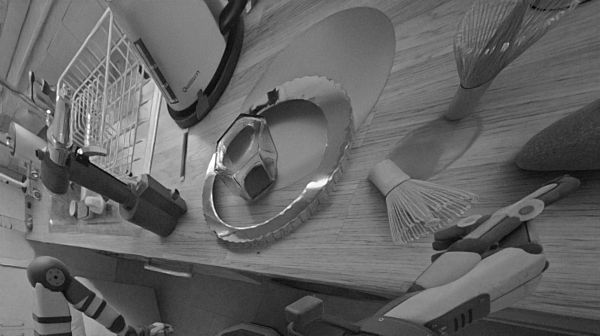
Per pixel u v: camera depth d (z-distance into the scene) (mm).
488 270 141
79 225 867
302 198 286
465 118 206
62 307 455
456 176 213
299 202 289
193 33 310
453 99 198
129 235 622
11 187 1428
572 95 171
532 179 185
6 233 1499
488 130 198
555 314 183
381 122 246
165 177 501
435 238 184
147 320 1687
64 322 466
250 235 341
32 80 660
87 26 562
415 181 214
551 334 606
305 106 296
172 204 427
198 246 449
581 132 148
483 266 143
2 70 870
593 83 165
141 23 295
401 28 230
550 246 182
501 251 140
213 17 309
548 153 164
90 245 815
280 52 312
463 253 149
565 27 170
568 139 154
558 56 173
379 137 248
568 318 186
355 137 263
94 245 792
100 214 746
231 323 1338
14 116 1039
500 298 145
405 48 229
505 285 139
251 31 338
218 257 417
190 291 1557
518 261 134
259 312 1204
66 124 255
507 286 140
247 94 351
